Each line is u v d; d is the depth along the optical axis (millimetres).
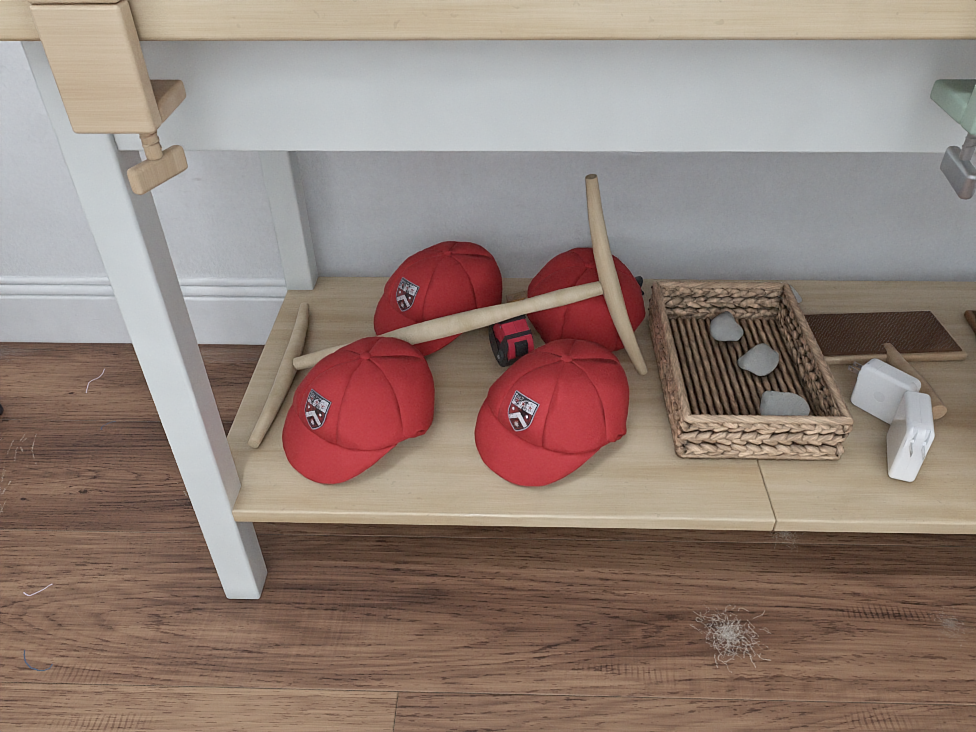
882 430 1000
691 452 959
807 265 1313
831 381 969
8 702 912
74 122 515
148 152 570
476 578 1037
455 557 1064
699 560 1056
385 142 628
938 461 957
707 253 1304
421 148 630
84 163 640
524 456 925
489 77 593
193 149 637
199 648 963
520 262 1326
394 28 492
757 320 1169
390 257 1328
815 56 576
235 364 1391
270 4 485
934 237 1273
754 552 1065
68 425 1274
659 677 927
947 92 529
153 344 755
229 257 1338
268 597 1018
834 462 958
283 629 982
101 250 691
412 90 601
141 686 925
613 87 595
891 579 1029
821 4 475
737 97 597
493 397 958
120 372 1377
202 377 819
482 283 1117
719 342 1134
